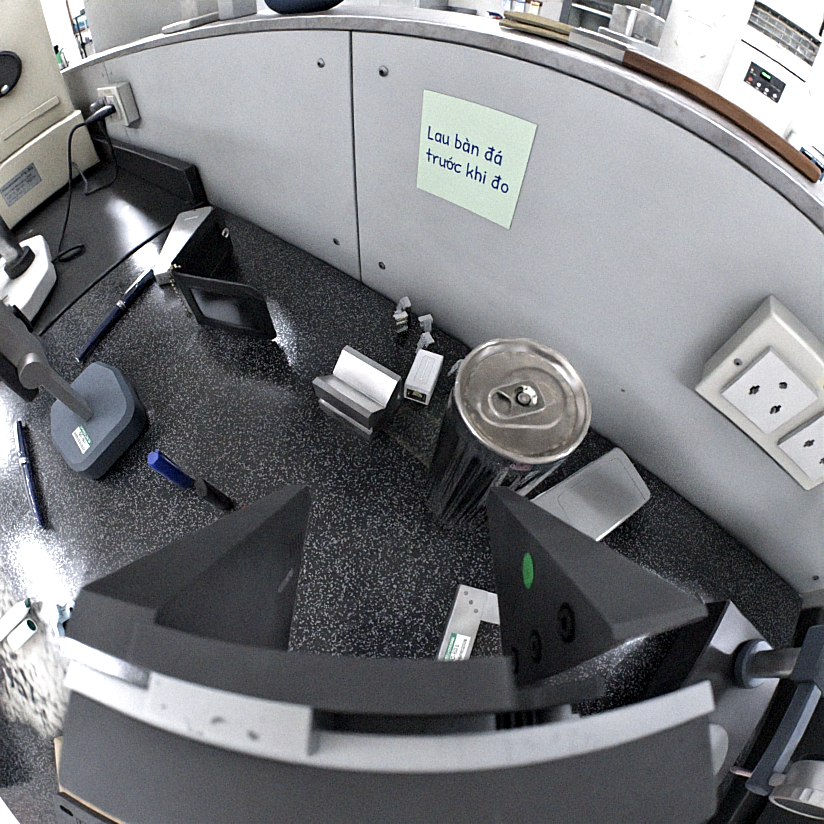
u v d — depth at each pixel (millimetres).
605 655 222
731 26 1010
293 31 188
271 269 382
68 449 243
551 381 155
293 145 289
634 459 307
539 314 271
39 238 382
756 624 221
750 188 114
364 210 304
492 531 133
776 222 114
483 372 155
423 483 282
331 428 299
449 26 141
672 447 265
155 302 358
